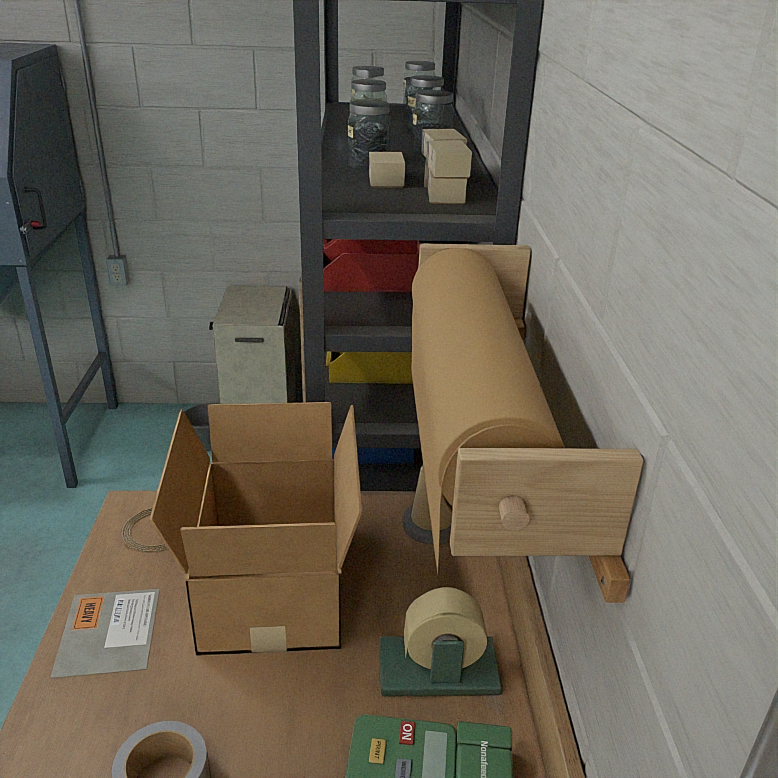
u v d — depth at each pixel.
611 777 0.757
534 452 0.674
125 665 1.050
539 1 1.056
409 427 1.433
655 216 0.656
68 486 2.811
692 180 0.584
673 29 0.621
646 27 0.680
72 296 3.066
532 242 1.120
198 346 3.195
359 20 2.596
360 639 1.101
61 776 0.912
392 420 1.452
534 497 0.685
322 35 2.615
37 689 1.015
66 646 1.075
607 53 0.787
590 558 0.758
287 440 1.210
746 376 0.500
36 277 3.022
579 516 0.697
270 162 2.825
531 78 1.106
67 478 2.792
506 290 1.147
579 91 0.886
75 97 2.691
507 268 1.130
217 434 1.196
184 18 2.576
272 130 2.768
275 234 2.963
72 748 0.943
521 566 1.110
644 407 0.678
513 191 1.189
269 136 2.778
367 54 2.650
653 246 0.660
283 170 2.842
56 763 0.926
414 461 1.683
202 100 2.709
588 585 0.837
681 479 0.599
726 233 0.529
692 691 0.577
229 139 2.779
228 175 2.844
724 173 0.538
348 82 2.694
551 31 1.019
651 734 0.656
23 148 2.331
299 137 1.138
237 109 2.732
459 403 0.746
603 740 0.782
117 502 1.348
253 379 2.850
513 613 1.126
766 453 0.475
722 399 0.533
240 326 2.739
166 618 1.125
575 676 0.884
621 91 0.744
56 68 2.579
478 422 0.704
